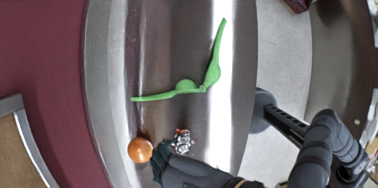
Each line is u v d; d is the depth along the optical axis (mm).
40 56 131
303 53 1184
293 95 1286
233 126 373
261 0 1087
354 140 140
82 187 201
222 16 314
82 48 235
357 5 326
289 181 109
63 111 197
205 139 382
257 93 1063
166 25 320
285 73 1238
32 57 112
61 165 161
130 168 414
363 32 368
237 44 328
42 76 141
